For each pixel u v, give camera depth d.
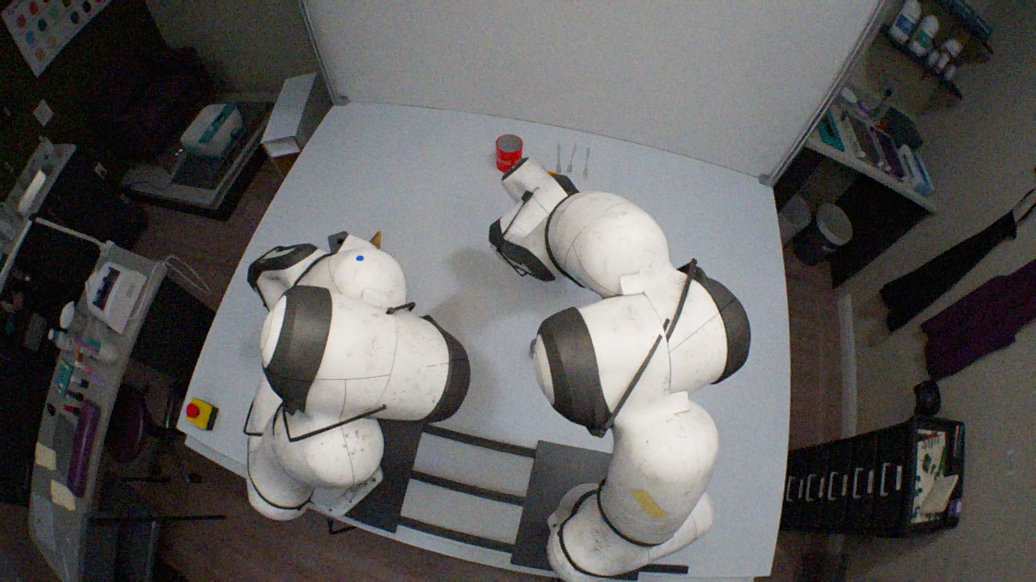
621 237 0.372
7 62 0.665
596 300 1.072
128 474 1.411
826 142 1.198
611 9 0.905
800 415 1.659
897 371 1.316
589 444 0.917
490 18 1.010
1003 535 0.398
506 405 0.954
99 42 1.373
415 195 1.207
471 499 0.859
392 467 0.860
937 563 0.660
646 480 0.329
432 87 1.290
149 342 1.091
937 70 0.886
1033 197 0.532
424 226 1.160
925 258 1.230
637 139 1.307
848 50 0.733
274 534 1.401
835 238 1.722
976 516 0.575
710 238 1.166
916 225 1.308
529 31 1.028
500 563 0.798
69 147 1.251
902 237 1.414
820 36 0.743
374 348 0.343
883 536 0.794
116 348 0.946
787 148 1.126
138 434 1.128
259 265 0.606
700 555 0.792
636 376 0.331
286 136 1.575
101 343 0.867
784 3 0.712
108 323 0.915
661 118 1.198
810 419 1.647
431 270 1.100
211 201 1.922
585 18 0.951
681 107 1.136
